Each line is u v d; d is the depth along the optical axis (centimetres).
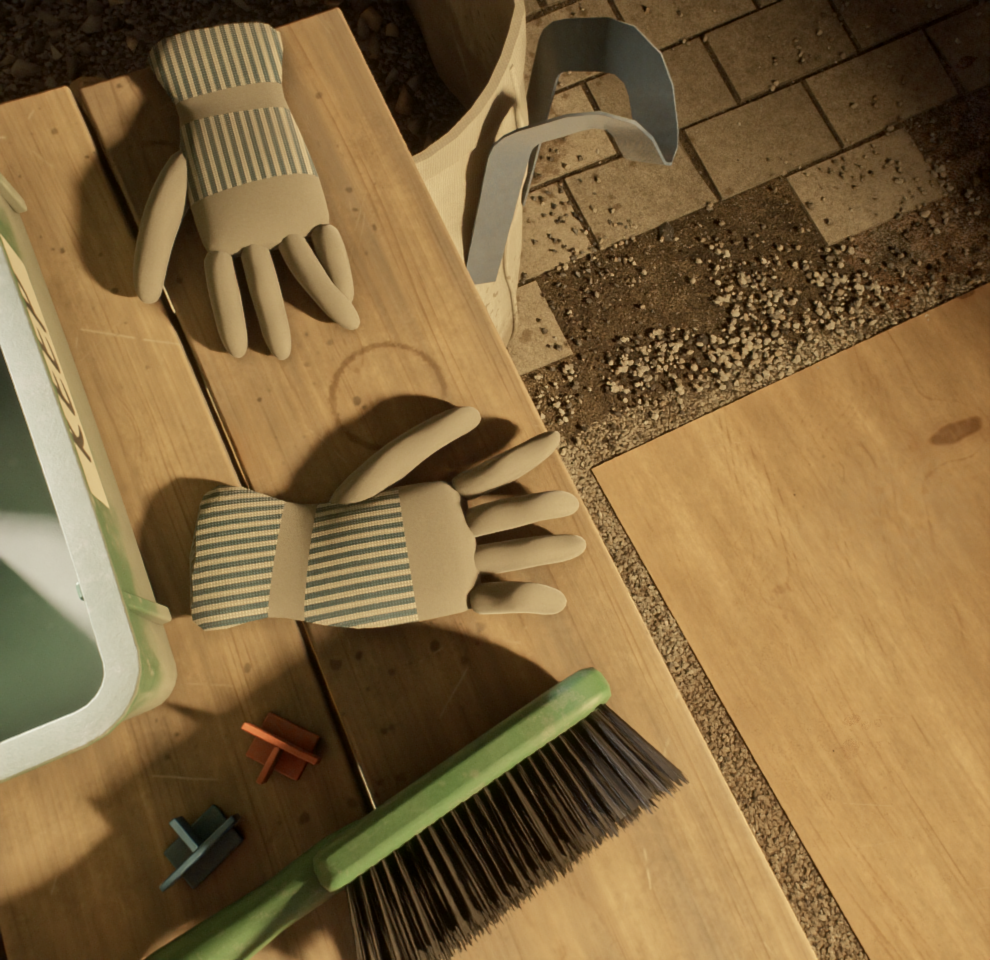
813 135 161.3
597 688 50.9
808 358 149.8
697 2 168.1
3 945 52.3
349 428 59.9
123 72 131.8
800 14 167.8
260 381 60.6
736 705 133.7
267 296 60.3
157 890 52.1
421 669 55.8
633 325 151.1
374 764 54.2
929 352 150.2
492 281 112.0
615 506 141.3
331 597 54.9
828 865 128.4
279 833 53.0
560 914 52.4
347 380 60.8
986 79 165.2
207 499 57.1
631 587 138.2
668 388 148.3
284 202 61.5
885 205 158.1
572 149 159.5
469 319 62.4
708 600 137.8
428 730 54.8
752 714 133.4
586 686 50.6
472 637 56.4
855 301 152.6
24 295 52.6
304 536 56.2
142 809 53.2
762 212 157.6
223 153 62.5
